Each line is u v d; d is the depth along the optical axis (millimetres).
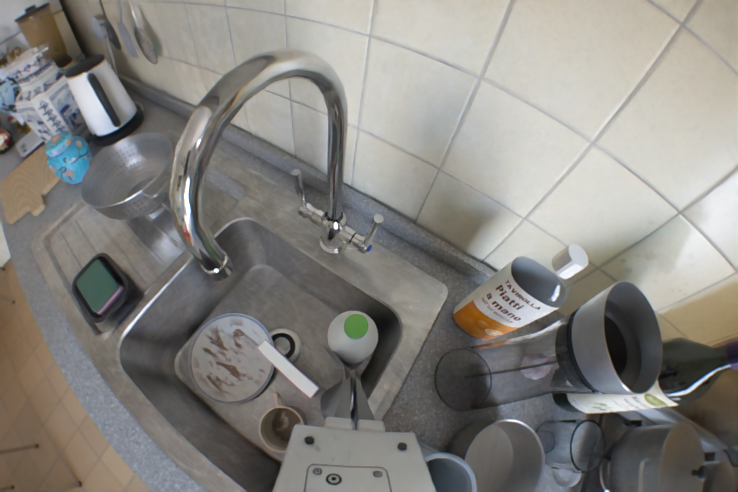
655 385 218
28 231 392
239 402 460
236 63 430
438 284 480
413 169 419
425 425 360
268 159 571
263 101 477
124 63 651
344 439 145
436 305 459
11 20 355
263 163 579
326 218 444
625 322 171
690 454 225
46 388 810
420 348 417
